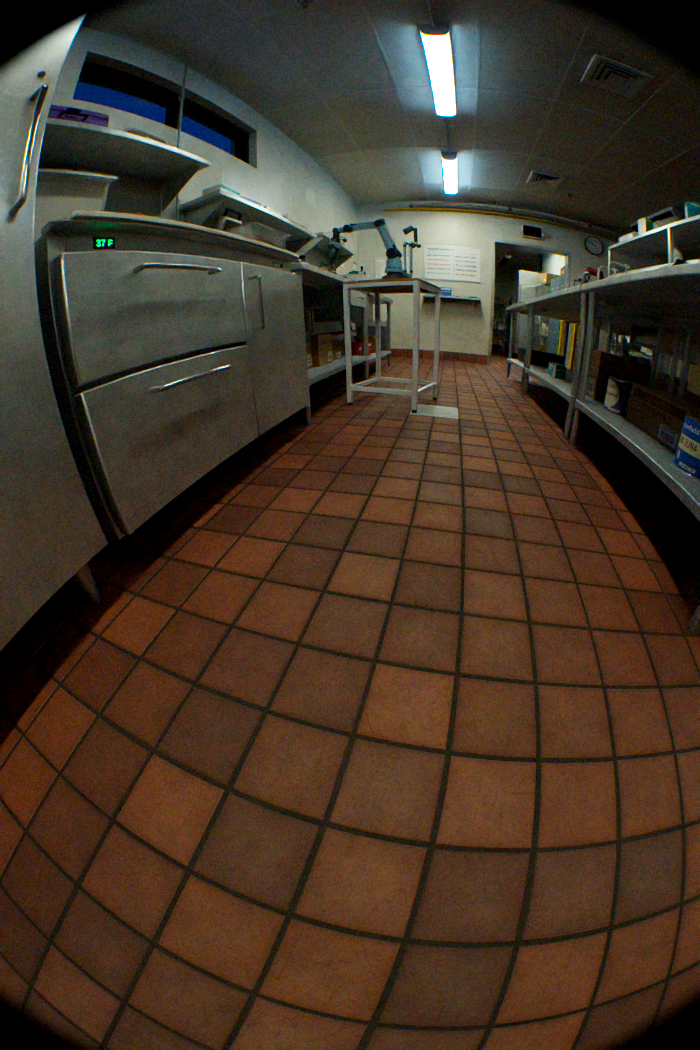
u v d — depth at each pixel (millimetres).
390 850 323
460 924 213
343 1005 112
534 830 313
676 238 854
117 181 717
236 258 900
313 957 183
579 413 1447
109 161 556
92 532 595
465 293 4225
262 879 282
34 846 215
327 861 311
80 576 650
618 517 975
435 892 261
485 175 2266
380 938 209
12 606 405
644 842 226
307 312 2789
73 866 219
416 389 1893
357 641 641
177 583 788
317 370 2000
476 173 2263
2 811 237
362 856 317
